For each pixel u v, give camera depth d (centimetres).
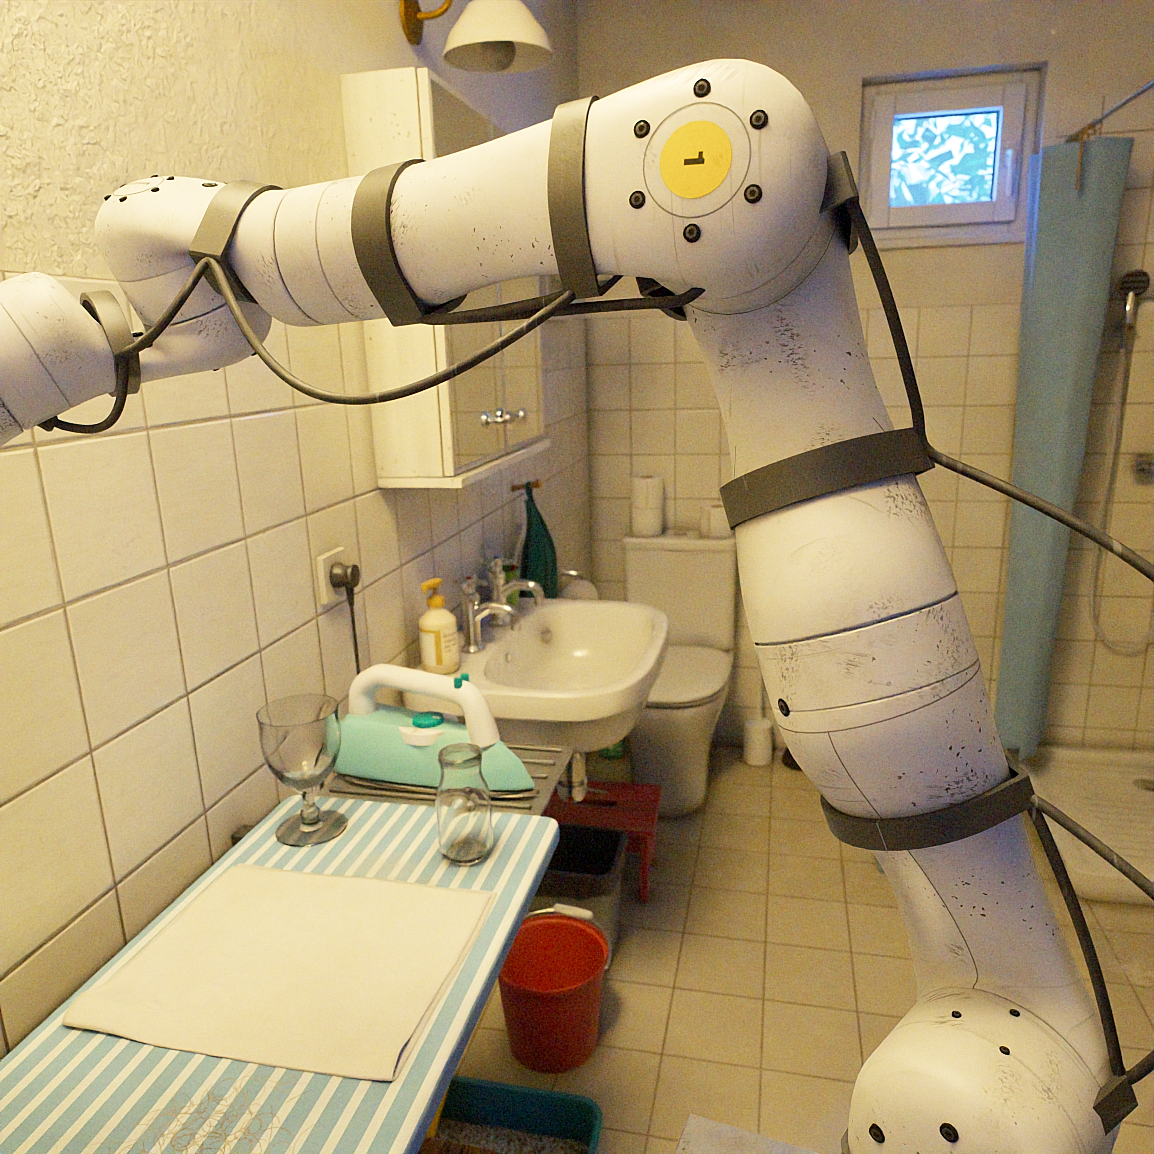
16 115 78.3
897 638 36.1
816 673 37.3
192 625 103.0
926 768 36.7
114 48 89.3
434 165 41.7
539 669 198.5
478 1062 184.6
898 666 36.1
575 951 195.2
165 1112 67.0
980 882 39.5
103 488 88.9
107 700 90.3
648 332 294.3
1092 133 234.9
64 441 84.0
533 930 195.0
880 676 36.2
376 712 119.8
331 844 102.5
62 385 47.2
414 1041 72.8
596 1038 186.5
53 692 83.6
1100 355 267.1
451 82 176.7
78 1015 75.7
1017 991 40.3
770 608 38.5
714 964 211.4
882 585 36.2
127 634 92.8
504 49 152.2
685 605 296.6
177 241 46.2
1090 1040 38.9
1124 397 268.6
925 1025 39.4
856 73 262.8
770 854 255.5
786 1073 179.6
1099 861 241.3
